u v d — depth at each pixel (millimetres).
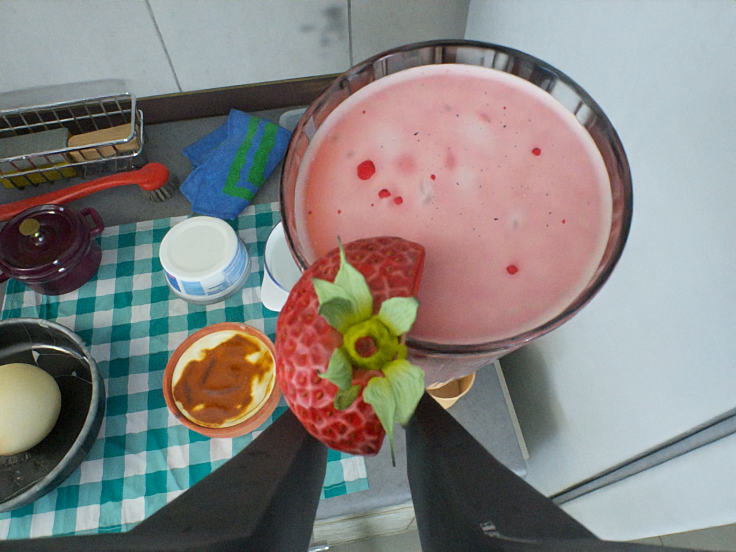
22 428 478
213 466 524
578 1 417
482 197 114
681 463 380
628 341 424
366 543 1300
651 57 343
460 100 122
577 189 113
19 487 500
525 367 668
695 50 304
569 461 576
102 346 588
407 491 515
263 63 739
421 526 103
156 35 674
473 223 112
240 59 726
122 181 662
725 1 277
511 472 84
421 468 101
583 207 112
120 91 734
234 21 677
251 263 641
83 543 51
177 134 754
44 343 572
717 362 327
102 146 645
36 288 599
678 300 355
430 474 94
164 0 637
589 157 115
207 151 715
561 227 111
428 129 120
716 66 291
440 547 89
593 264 107
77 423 532
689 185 327
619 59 377
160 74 723
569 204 112
